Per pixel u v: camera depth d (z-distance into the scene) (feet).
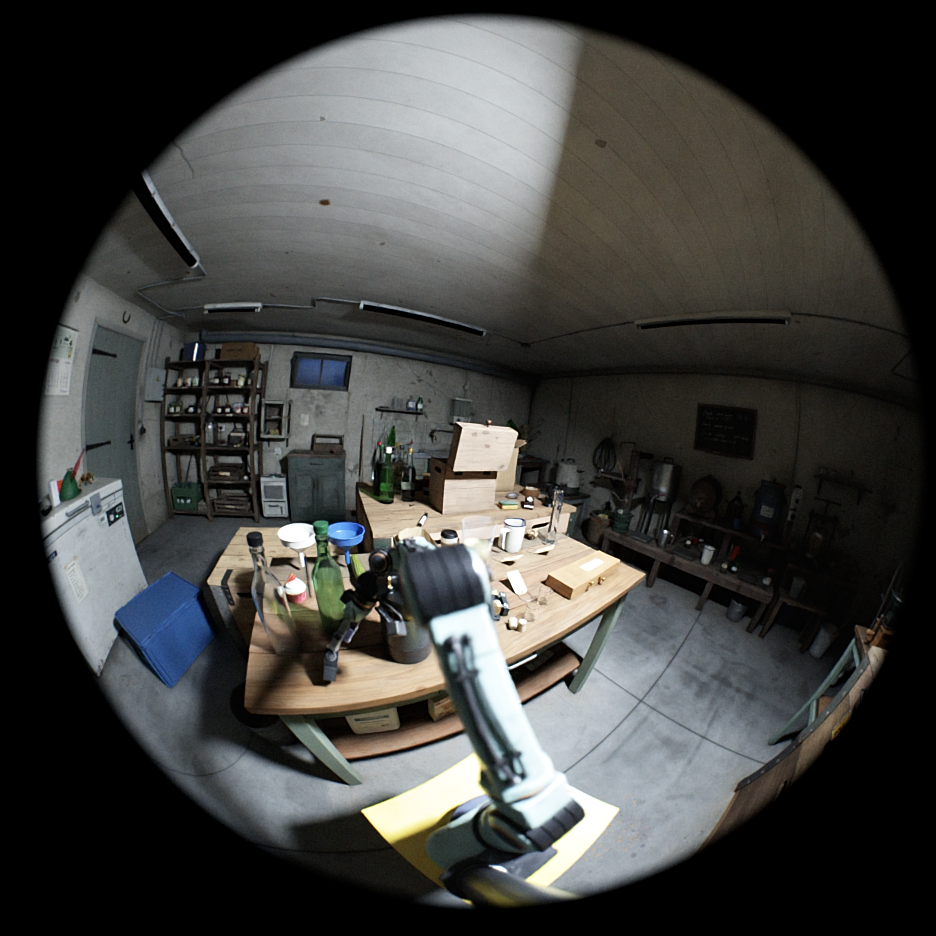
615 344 7.440
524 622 1.903
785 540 3.521
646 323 5.119
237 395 7.212
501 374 13.135
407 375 11.075
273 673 0.940
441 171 1.856
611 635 4.636
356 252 3.628
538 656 3.419
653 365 8.472
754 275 1.902
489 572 0.691
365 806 0.855
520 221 2.837
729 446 6.224
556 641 2.180
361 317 7.207
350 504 10.683
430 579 0.563
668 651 3.784
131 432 2.764
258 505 8.042
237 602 2.322
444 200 2.444
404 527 3.333
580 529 11.449
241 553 3.001
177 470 5.734
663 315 4.647
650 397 8.954
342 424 9.964
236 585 2.324
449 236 3.357
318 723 1.921
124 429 2.387
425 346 10.769
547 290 4.981
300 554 2.121
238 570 2.587
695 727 1.702
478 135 1.258
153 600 1.421
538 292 5.148
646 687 2.985
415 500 4.535
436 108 0.829
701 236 1.866
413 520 3.618
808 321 1.756
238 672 2.029
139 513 3.093
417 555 0.623
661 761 1.348
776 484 3.996
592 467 11.518
